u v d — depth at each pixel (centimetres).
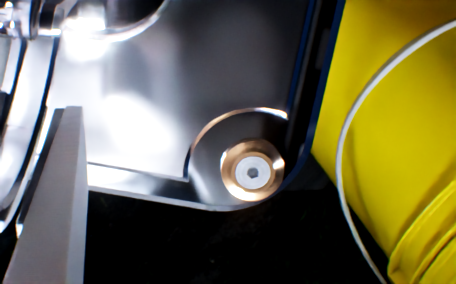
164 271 262.3
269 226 275.2
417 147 49.7
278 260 295.6
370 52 52.8
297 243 290.7
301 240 293.4
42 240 11.9
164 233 243.9
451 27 49.8
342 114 53.7
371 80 50.6
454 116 48.9
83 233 14.5
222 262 278.2
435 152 48.9
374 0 54.0
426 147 49.3
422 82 50.5
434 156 48.9
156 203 230.4
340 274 331.4
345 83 53.5
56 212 12.5
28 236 12.0
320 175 77.5
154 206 231.0
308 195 271.7
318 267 314.5
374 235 54.9
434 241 48.9
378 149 51.7
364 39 53.2
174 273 267.6
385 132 51.3
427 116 49.7
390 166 51.0
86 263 234.8
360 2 54.3
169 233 245.7
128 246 240.0
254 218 266.2
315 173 76.7
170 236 246.4
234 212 256.8
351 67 53.4
